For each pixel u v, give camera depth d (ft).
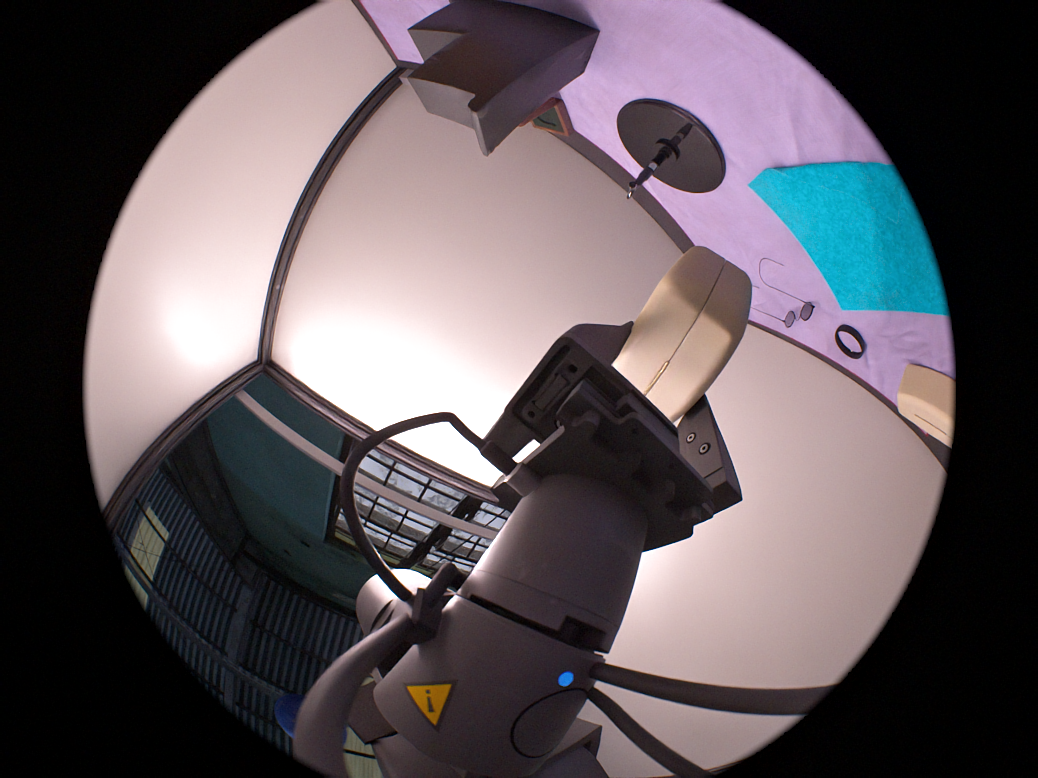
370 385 2.156
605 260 1.776
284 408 3.110
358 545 0.168
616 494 0.261
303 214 1.253
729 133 0.392
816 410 0.877
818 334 0.815
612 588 0.178
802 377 1.053
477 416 2.379
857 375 0.554
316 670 5.326
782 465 0.996
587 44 0.279
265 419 1.593
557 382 0.311
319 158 1.006
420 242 1.630
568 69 0.430
